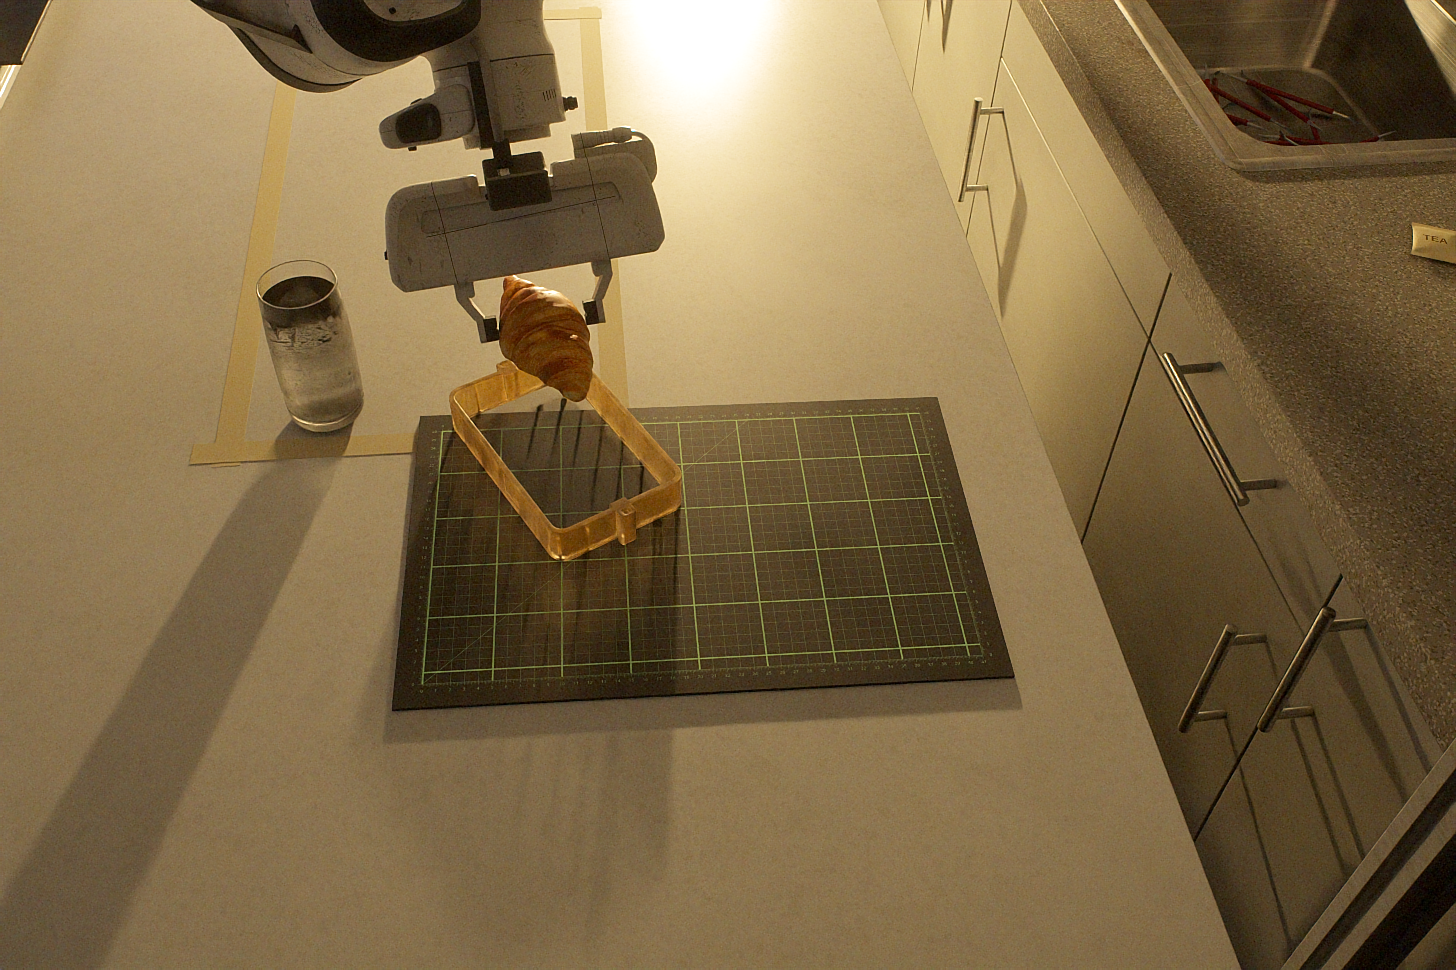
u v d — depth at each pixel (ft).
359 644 3.318
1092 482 5.575
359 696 3.216
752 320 4.191
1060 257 5.737
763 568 3.503
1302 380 3.888
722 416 3.882
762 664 3.297
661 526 3.592
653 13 5.476
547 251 3.261
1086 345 5.527
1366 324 4.067
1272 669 4.228
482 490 3.662
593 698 3.220
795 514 3.633
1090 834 3.020
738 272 4.351
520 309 3.291
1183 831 3.032
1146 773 3.131
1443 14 5.400
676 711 3.211
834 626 3.382
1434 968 3.515
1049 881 2.940
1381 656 3.643
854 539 3.579
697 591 3.446
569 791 3.058
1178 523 4.808
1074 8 5.348
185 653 3.286
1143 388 5.013
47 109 4.883
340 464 3.728
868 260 4.412
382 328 4.119
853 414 3.903
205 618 3.359
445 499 3.636
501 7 3.044
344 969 2.766
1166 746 5.052
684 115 4.970
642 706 3.218
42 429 3.789
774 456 3.779
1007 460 3.808
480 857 2.943
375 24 2.847
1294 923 4.212
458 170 4.694
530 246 3.253
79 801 3.008
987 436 3.871
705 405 3.911
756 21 5.455
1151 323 4.903
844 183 4.703
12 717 3.151
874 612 3.415
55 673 3.237
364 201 4.557
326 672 3.260
